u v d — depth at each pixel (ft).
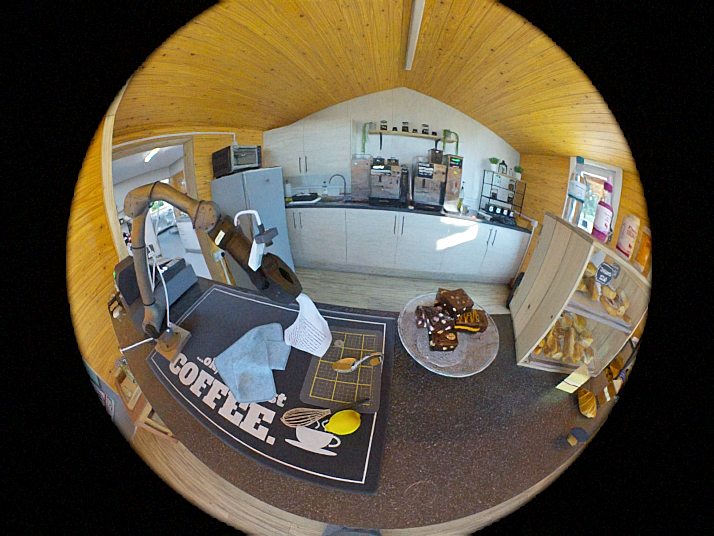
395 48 2.349
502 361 1.140
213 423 0.615
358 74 3.710
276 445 0.640
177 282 1.688
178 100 1.271
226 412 0.741
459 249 6.447
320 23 1.142
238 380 0.988
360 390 1.086
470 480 0.332
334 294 6.638
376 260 7.282
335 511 0.260
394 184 6.287
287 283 1.290
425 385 1.105
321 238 7.174
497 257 6.258
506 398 0.813
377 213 6.340
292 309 1.828
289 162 6.556
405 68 3.327
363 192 6.609
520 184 5.746
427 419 0.853
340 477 0.500
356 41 1.968
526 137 3.611
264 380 1.073
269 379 1.089
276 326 1.591
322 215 6.686
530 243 5.420
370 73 3.743
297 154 6.352
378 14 1.012
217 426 0.609
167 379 0.720
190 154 2.981
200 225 0.959
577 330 0.877
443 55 2.119
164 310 1.051
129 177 3.973
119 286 0.741
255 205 4.417
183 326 1.329
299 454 0.617
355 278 7.561
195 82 1.182
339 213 6.553
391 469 0.551
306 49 1.923
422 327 1.326
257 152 4.704
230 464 0.387
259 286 1.277
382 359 1.269
